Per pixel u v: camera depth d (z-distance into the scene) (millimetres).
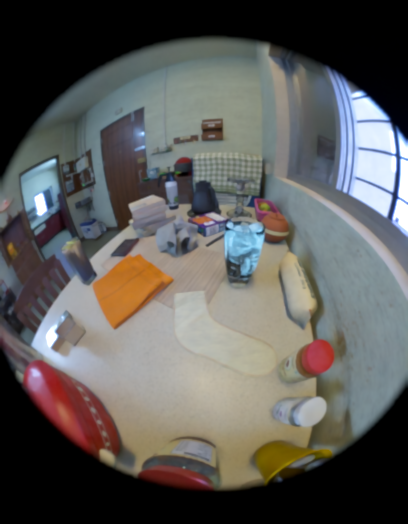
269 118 650
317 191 388
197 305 288
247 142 1204
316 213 292
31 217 1770
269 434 86
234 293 318
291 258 318
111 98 622
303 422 57
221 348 219
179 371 187
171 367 191
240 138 1186
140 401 132
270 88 371
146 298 286
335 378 116
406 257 63
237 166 1001
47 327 179
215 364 198
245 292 319
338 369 122
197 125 1137
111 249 480
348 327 140
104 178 1709
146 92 714
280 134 562
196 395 155
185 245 470
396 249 89
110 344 207
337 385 102
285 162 681
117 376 159
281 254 430
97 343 201
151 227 513
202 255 425
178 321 261
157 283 305
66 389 53
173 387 163
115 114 887
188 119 1084
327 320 206
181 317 267
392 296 64
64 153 964
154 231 544
